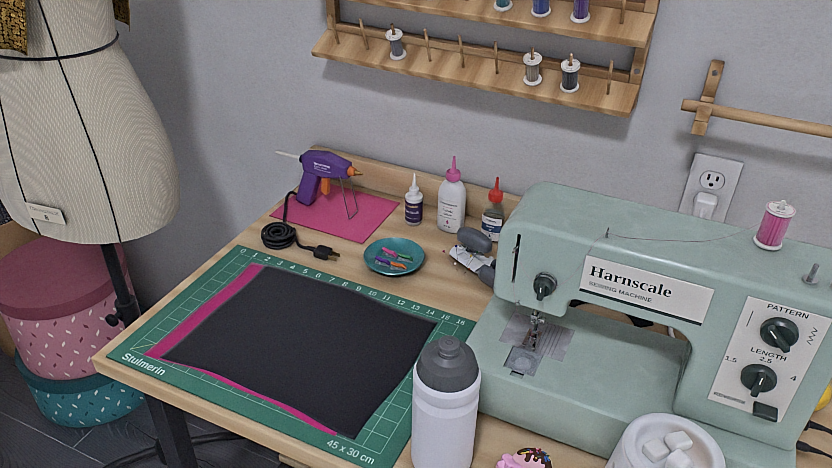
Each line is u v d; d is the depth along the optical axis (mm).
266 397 885
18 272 1619
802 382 677
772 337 643
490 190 1139
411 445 786
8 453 1685
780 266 667
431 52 1095
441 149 1228
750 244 697
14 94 990
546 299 764
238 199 1546
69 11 930
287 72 1288
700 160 1025
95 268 1637
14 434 1733
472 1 1000
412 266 1119
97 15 967
